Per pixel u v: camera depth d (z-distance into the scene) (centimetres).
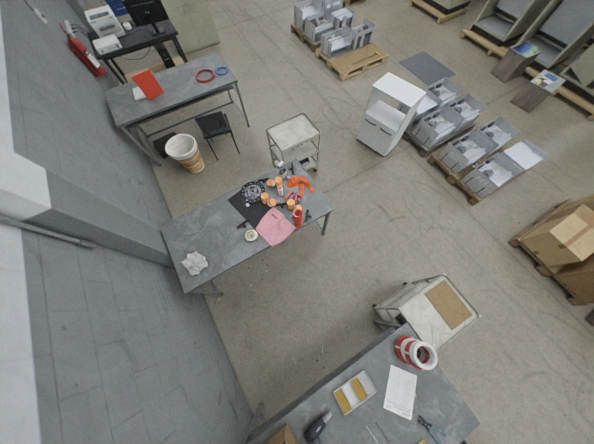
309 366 239.3
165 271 213.6
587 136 366.6
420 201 319.9
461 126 350.9
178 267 199.0
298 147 303.4
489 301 264.4
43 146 148.7
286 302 265.8
